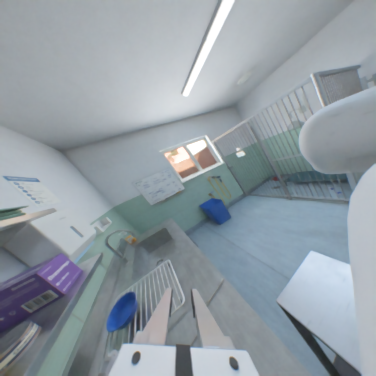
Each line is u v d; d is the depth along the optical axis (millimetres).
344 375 435
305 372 228
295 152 2253
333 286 333
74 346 384
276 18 951
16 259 417
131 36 678
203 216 2218
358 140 96
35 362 174
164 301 132
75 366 344
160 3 599
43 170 907
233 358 73
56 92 801
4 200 521
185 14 684
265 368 248
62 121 1055
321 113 110
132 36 680
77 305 473
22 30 506
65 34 567
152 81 1042
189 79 1169
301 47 1480
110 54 720
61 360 344
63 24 536
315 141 113
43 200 699
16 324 263
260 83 1999
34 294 274
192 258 624
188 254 665
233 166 2518
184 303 432
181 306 410
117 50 715
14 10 454
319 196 1622
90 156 1602
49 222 498
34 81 693
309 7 979
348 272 347
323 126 106
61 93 821
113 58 747
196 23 751
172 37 771
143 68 893
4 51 540
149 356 74
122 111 1255
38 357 179
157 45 780
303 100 1740
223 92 1773
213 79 1372
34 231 434
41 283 278
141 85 1035
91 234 671
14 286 263
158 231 1137
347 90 1180
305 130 120
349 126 95
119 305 490
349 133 96
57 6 485
